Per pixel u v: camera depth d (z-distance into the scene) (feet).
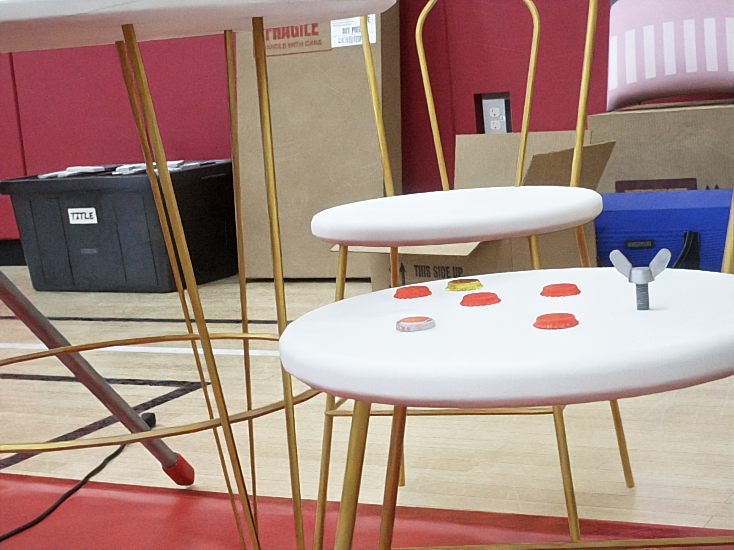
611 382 2.844
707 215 10.730
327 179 14.097
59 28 3.646
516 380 2.844
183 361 10.856
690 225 10.766
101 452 8.365
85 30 3.916
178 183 14.190
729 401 8.259
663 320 3.130
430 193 6.567
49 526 7.018
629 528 6.250
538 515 6.533
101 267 14.791
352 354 3.075
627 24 12.263
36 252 15.236
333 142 14.051
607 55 13.459
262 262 14.510
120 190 14.258
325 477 5.823
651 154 11.971
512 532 6.334
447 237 5.461
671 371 2.873
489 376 2.859
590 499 6.706
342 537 3.141
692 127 11.759
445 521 6.565
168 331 12.217
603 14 13.409
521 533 6.310
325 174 14.107
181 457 7.325
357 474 3.133
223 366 10.537
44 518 7.157
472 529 6.421
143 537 6.720
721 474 6.907
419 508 6.789
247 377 5.275
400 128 14.102
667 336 2.969
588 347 2.929
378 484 7.244
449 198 6.197
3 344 12.290
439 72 14.350
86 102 16.651
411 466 7.513
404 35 14.470
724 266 3.771
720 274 3.676
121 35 4.557
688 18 11.958
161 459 7.212
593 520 6.397
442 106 14.399
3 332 12.920
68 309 13.937
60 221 14.924
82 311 13.734
